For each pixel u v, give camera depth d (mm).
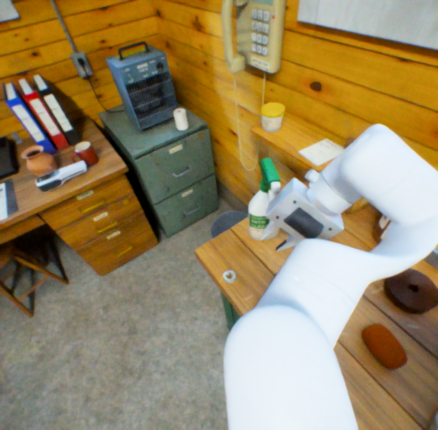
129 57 1243
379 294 580
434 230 287
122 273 1707
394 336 493
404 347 509
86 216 1307
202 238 1836
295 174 1154
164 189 1526
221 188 1972
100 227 1386
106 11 1353
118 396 1260
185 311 1505
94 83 1519
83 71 1412
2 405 1276
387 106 692
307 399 160
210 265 665
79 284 1681
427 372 480
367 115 749
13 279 1749
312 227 438
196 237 1847
